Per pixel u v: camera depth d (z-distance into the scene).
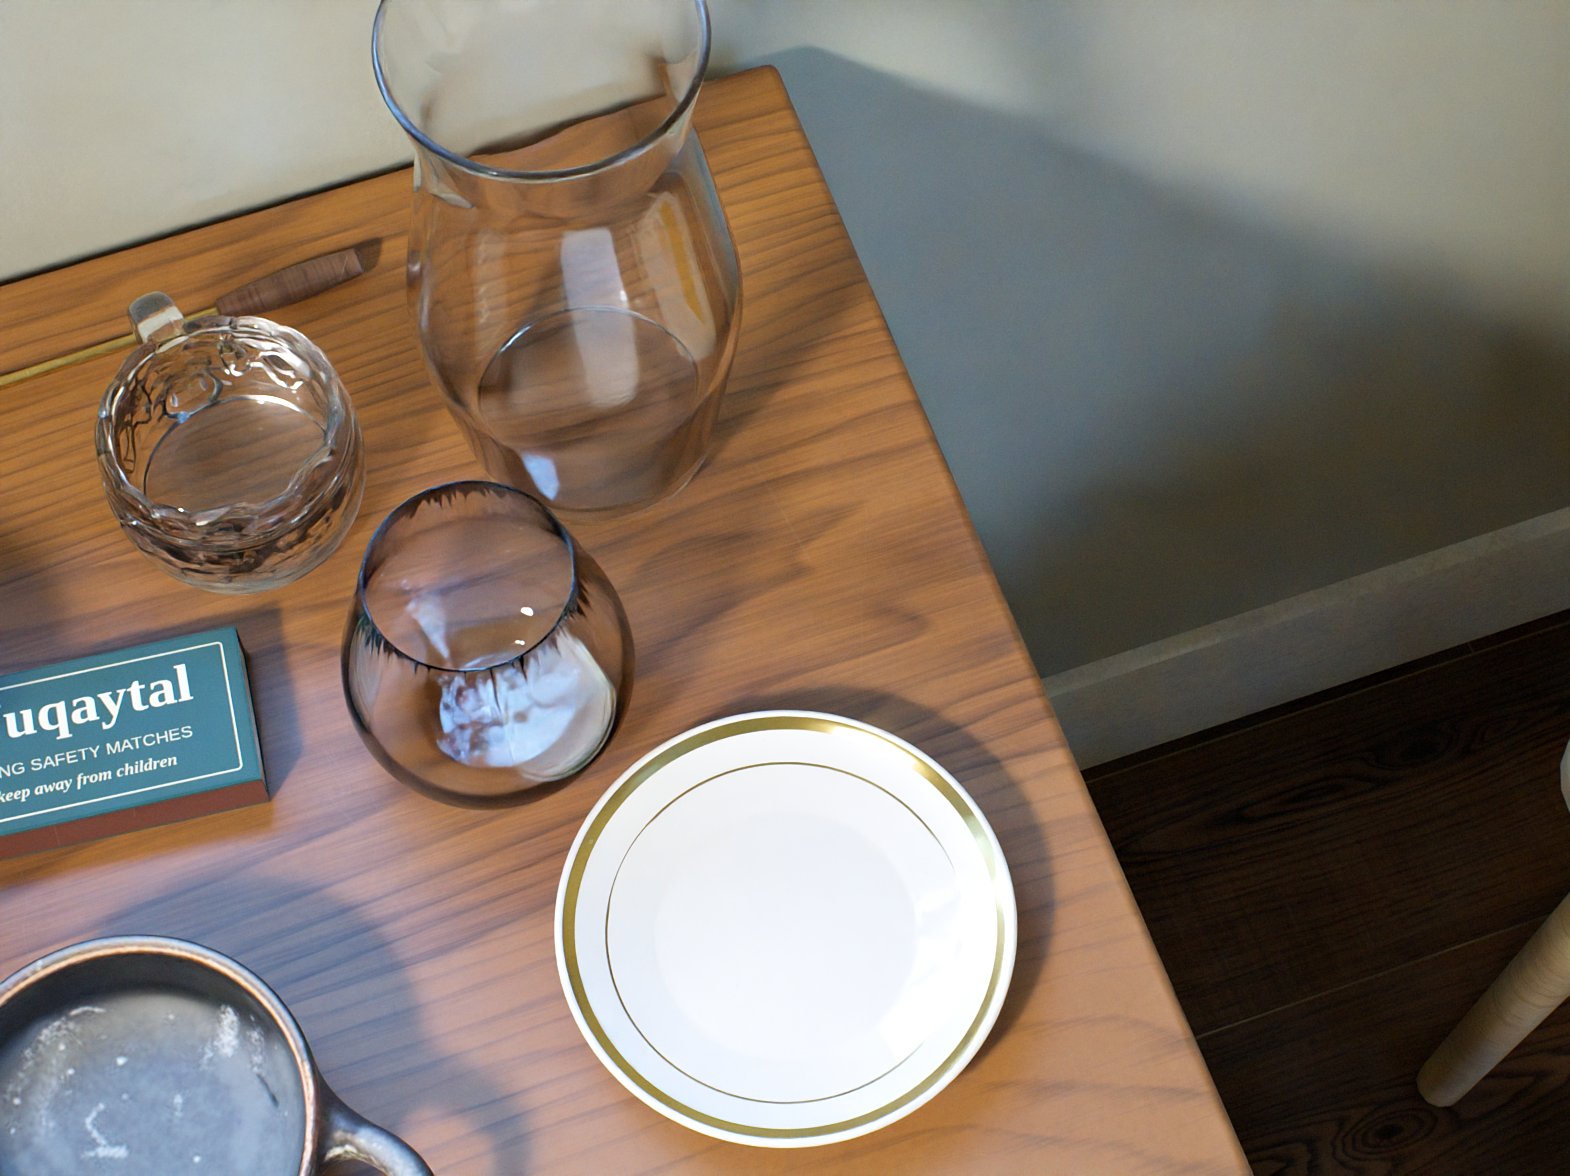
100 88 1.055
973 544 1.051
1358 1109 1.842
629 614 1.039
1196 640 1.837
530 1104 0.960
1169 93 1.298
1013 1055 0.967
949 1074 0.943
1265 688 1.930
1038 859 0.997
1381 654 1.949
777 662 1.030
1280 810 1.931
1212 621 1.840
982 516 1.600
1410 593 1.873
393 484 1.063
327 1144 0.912
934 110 1.247
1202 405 1.575
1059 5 1.212
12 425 1.074
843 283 1.100
